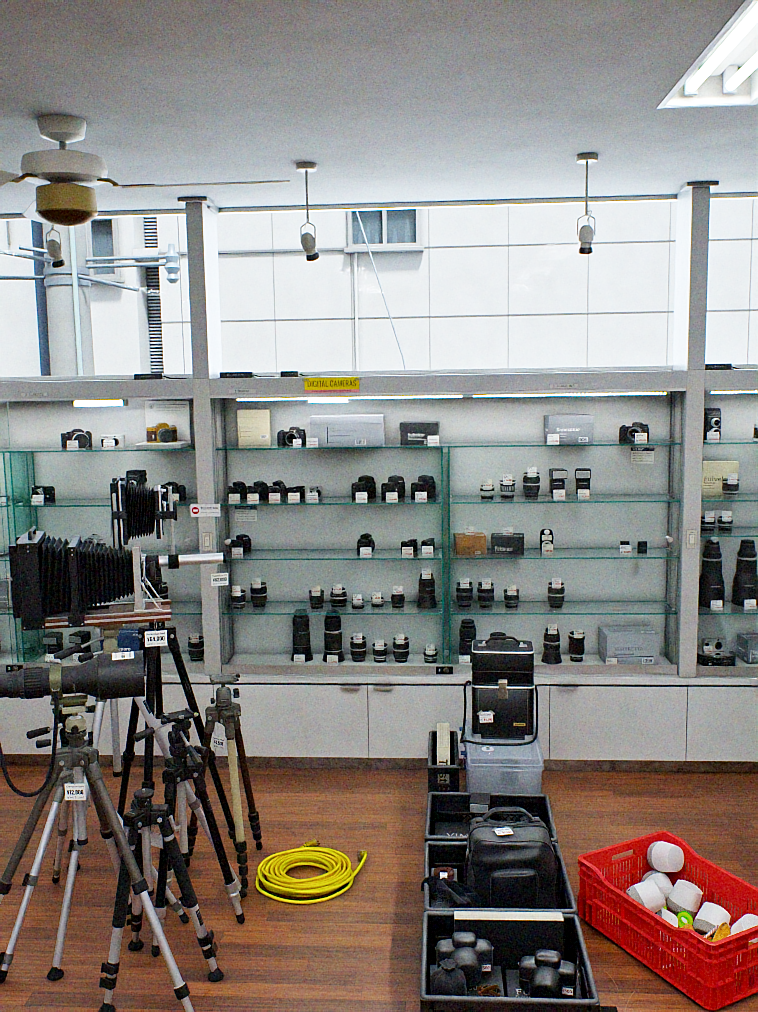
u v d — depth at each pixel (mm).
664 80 2627
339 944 3201
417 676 4495
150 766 3502
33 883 3107
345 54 2364
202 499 4448
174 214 4564
